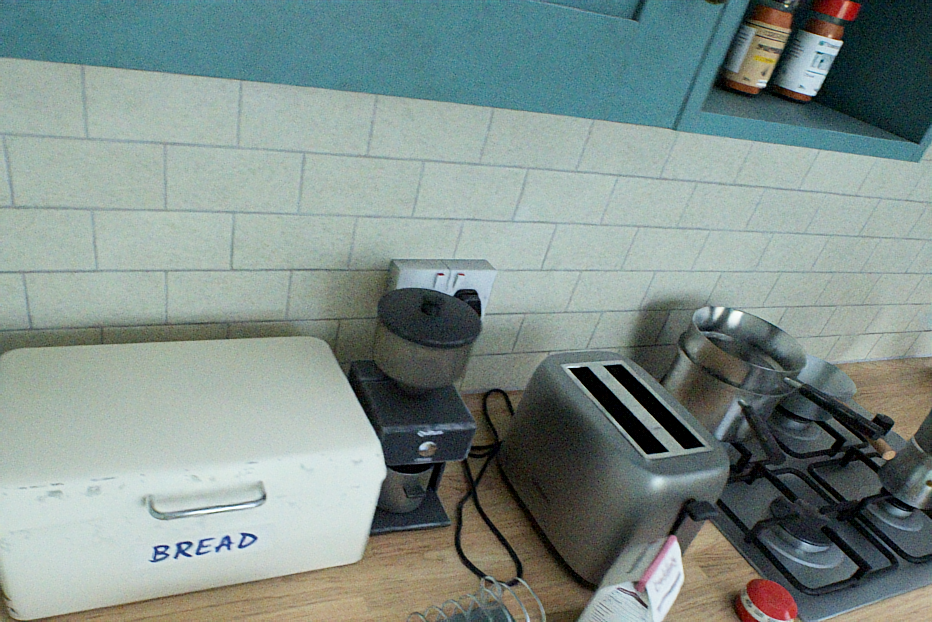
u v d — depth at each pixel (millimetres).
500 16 440
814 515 992
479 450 1010
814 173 1091
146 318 828
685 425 818
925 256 1363
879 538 1021
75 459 605
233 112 714
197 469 628
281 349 803
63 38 362
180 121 700
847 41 722
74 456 607
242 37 394
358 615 744
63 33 360
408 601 772
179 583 704
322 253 860
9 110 637
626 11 477
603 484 771
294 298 887
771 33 630
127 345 751
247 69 406
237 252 817
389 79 440
